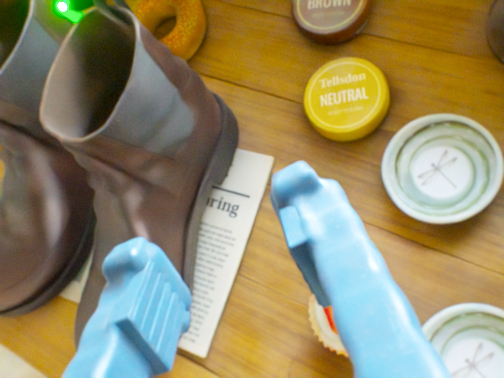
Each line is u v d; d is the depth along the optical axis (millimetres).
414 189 452
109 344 154
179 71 416
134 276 177
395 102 491
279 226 494
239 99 551
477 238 433
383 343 105
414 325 107
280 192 166
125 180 408
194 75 455
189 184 474
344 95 482
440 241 442
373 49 515
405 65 499
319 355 448
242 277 492
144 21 593
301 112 522
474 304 399
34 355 543
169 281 187
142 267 178
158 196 445
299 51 543
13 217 511
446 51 490
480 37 482
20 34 475
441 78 483
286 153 514
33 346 547
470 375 398
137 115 374
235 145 518
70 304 547
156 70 383
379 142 485
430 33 500
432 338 409
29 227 503
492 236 429
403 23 513
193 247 494
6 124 444
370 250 132
